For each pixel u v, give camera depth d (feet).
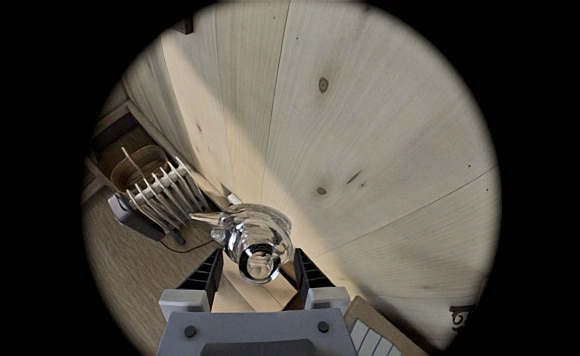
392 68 0.625
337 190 1.320
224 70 1.251
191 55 1.375
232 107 1.505
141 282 3.709
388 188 1.012
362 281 2.060
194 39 1.211
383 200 1.094
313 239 2.204
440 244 0.994
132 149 4.887
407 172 0.871
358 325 1.699
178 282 3.894
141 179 4.120
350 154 1.038
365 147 0.943
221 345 0.251
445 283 1.155
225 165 2.569
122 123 4.720
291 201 1.926
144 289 3.669
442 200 0.827
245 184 2.526
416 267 1.270
